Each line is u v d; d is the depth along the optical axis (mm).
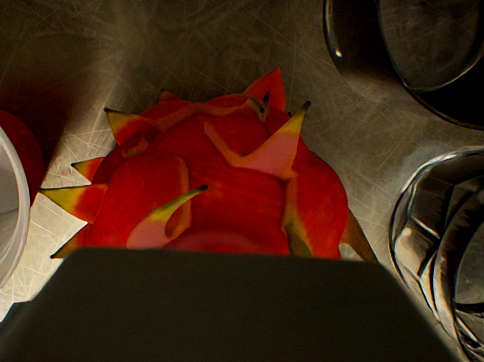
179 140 243
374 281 60
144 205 224
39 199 332
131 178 229
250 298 54
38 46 313
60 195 231
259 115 234
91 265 61
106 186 237
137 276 59
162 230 207
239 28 310
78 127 323
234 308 52
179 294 55
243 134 230
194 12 309
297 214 226
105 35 311
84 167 280
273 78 254
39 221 335
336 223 235
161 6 308
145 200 224
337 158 327
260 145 228
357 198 332
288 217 226
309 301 54
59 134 324
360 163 327
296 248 212
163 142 247
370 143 324
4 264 237
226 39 312
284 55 314
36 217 335
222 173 228
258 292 56
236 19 309
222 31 311
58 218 335
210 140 237
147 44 313
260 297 55
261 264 64
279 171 227
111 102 320
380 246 338
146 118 246
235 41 312
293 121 200
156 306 52
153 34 311
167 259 64
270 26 310
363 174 329
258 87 254
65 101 320
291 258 66
